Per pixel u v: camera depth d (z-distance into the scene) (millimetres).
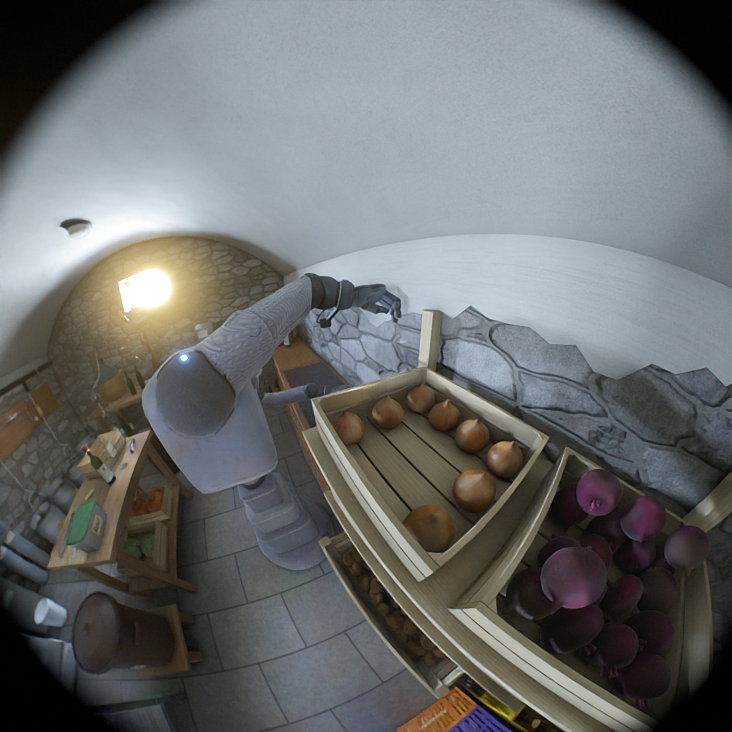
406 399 497
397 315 432
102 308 838
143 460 724
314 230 745
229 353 166
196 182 426
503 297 356
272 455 599
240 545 949
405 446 391
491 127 117
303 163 338
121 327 1114
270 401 834
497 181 203
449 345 521
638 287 131
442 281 473
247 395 478
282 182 446
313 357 1525
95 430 995
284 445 1957
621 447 195
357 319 903
